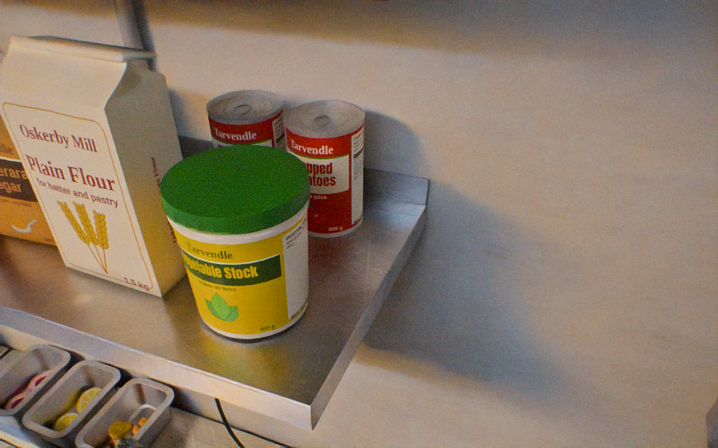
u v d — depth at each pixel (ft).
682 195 1.646
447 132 1.813
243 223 1.246
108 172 1.400
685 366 1.992
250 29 1.872
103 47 1.375
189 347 1.507
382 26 1.693
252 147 1.482
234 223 1.245
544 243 1.917
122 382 3.864
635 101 1.545
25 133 1.451
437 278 2.193
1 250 1.883
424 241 2.110
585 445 2.431
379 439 3.036
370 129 1.917
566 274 1.956
